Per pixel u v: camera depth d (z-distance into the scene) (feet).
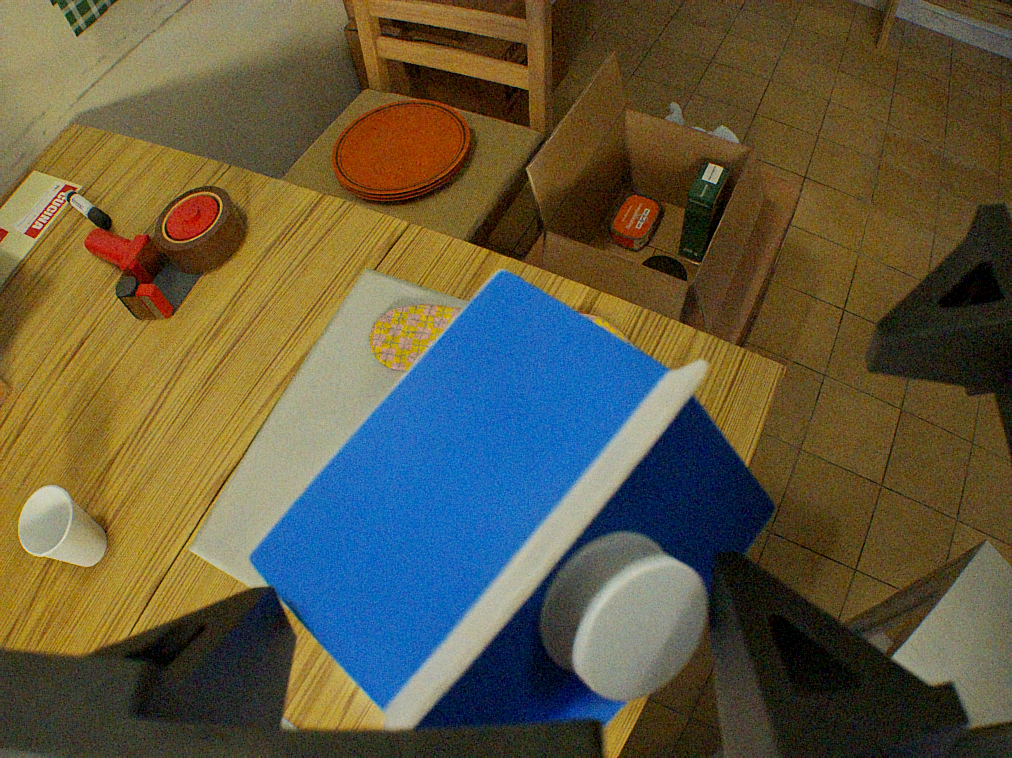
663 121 3.425
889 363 0.481
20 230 2.975
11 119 3.133
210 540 2.119
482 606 0.391
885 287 5.158
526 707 0.422
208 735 0.234
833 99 6.264
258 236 2.703
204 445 2.282
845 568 4.196
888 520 4.301
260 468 2.220
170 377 2.430
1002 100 6.185
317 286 2.544
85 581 2.086
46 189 3.104
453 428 0.449
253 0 4.353
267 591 0.405
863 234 5.424
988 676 2.130
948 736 0.276
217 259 2.604
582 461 0.416
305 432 2.265
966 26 6.552
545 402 0.439
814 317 5.092
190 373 2.427
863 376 4.818
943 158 5.796
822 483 4.486
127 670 0.260
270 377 2.380
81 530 1.970
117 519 2.183
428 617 0.402
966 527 4.186
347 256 2.596
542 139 4.148
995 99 6.197
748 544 0.480
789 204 3.889
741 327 3.531
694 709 3.919
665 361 2.258
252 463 2.231
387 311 2.455
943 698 0.285
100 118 3.709
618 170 3.810
